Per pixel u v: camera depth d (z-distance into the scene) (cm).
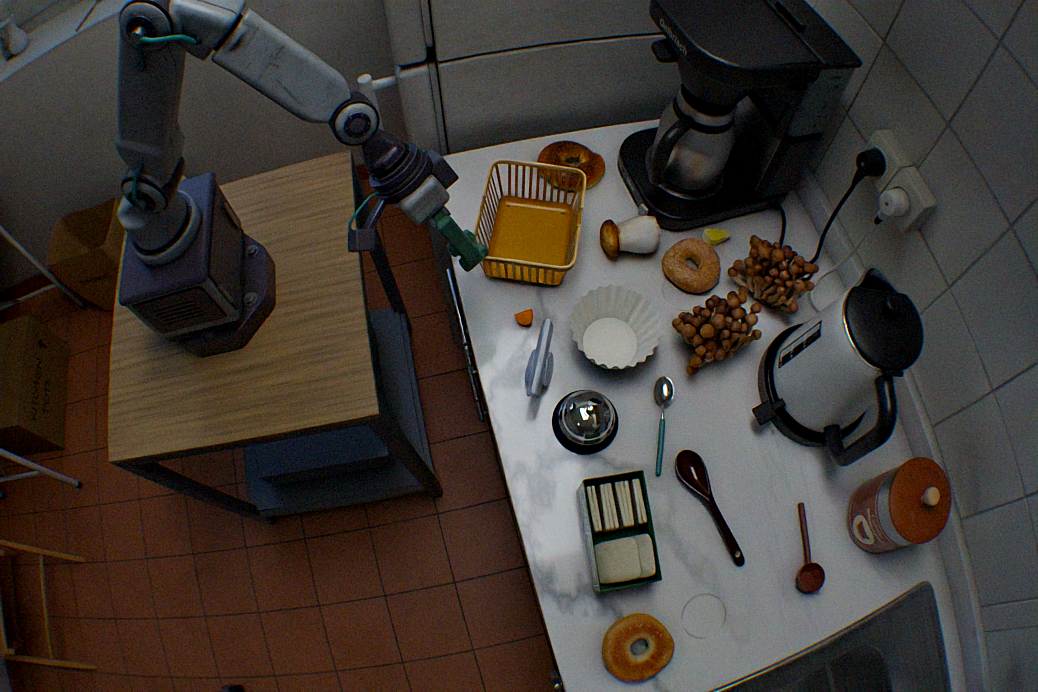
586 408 72.0
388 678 137.0
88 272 156.9
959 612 61.9
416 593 148.3
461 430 168.6
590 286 85.4
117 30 113.3
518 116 96.6
